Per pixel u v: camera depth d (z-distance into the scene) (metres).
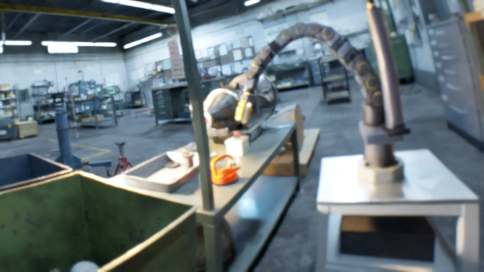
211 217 0.590
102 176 2.551
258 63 0.872
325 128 2.349
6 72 9.639
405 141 1.243
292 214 1.067
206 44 9.876
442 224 0.481
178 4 0.722
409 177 0.422
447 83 1.023
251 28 8.328
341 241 0.493
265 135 1.251
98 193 0.809
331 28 0.670
